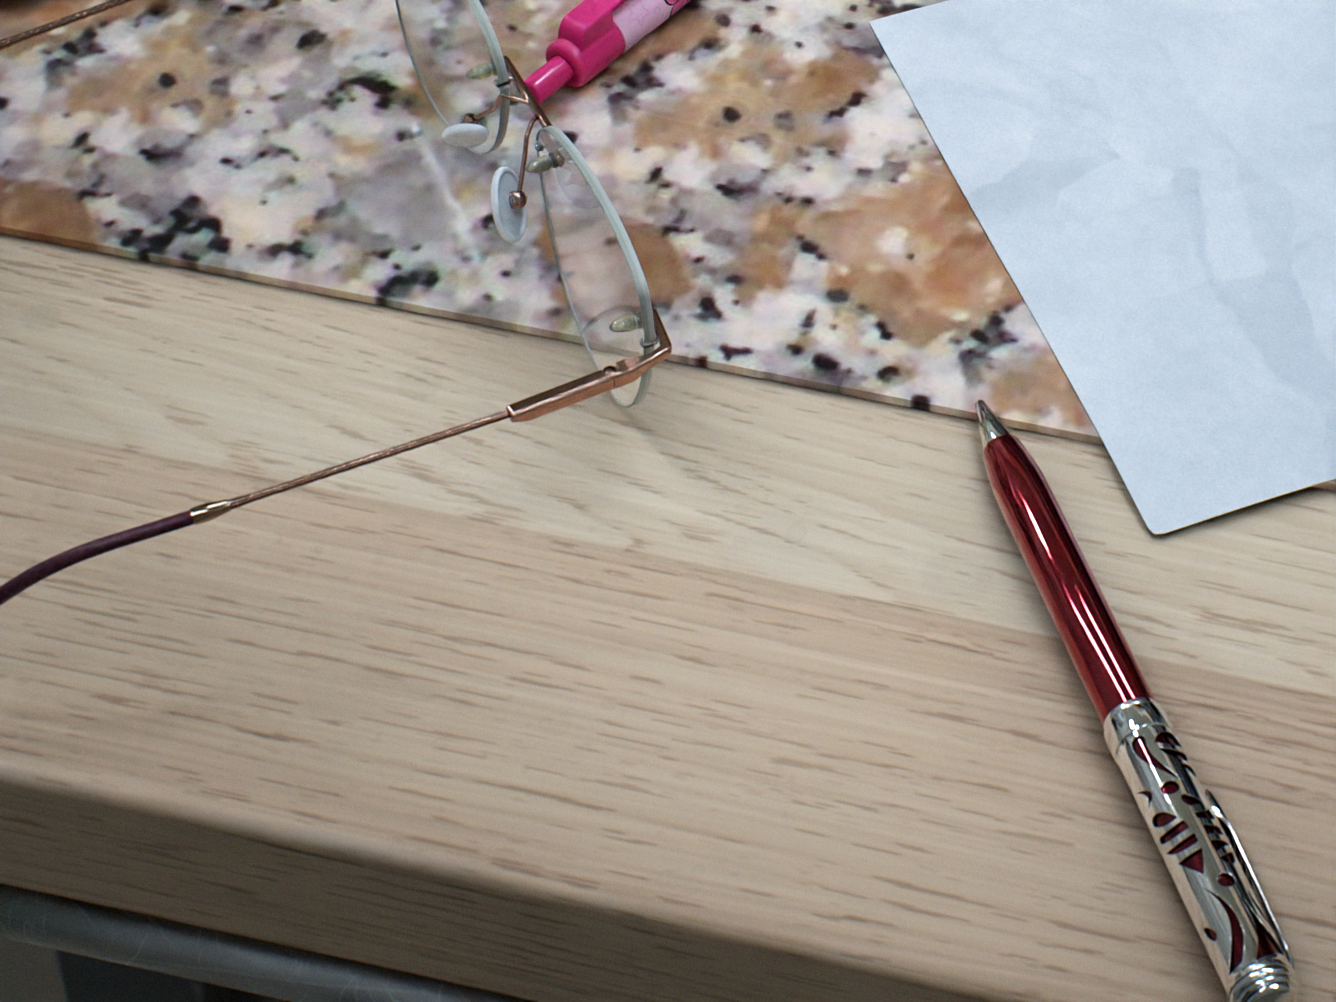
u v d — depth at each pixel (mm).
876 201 734
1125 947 607
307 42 769
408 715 642
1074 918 612
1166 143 745
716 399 697
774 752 636
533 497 679
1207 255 722
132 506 678
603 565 667
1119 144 745
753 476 683
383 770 634
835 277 718
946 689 646
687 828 625
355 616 658
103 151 744
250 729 640
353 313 714
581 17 753
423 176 739
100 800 632
